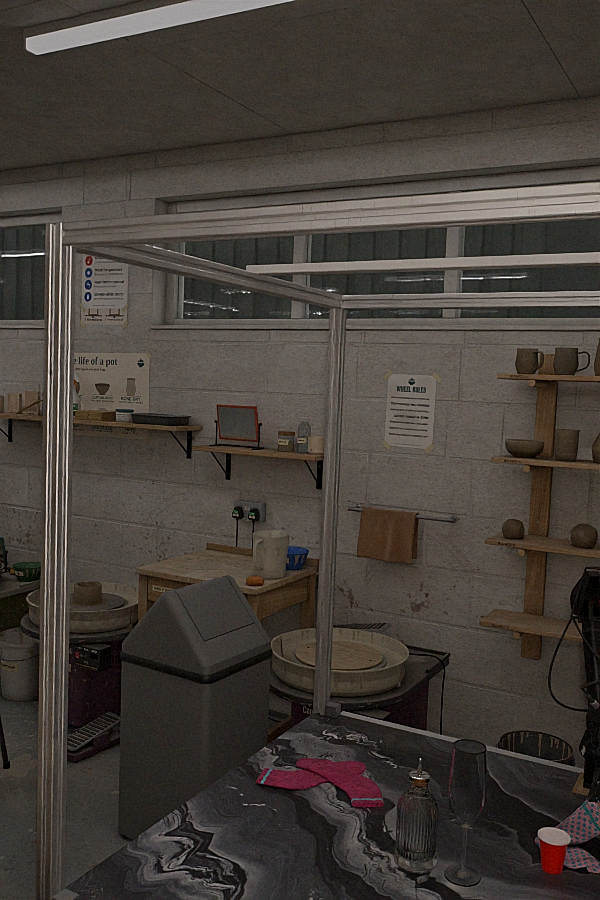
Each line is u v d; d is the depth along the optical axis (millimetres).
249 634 2747
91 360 4244
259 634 2782
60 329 1141
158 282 4074
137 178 4046
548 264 1330
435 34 2551
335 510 1953
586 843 1458
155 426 3818
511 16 2409
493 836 1469
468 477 3327
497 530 3281
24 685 3869
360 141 3476
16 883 2495
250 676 2715
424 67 2816
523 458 3010
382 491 3509
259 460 3794
